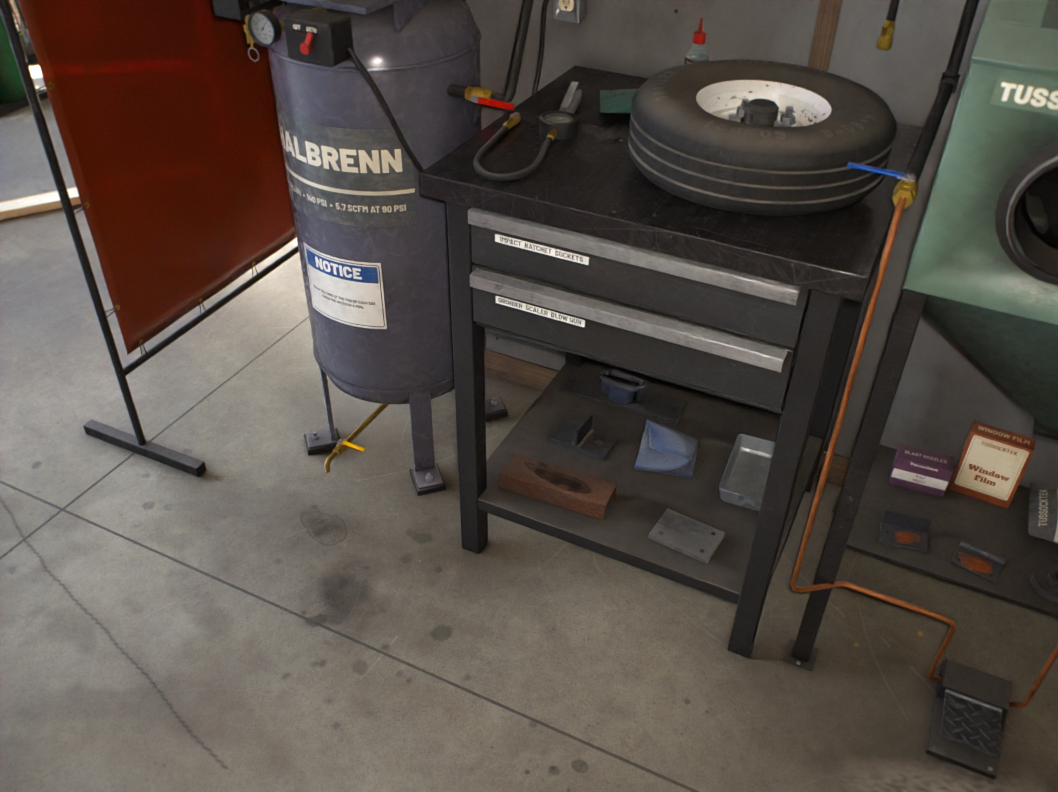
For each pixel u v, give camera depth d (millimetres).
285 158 1861
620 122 1697
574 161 1554
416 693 1772
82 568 2003
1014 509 1918
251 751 1670
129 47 1928
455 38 1701
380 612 1925
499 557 2052
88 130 1896
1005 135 1153
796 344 1411
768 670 1829
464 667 1821
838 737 1714
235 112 2262
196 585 1972
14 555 2029
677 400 2223
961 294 1289
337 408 2460
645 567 1838
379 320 1958
